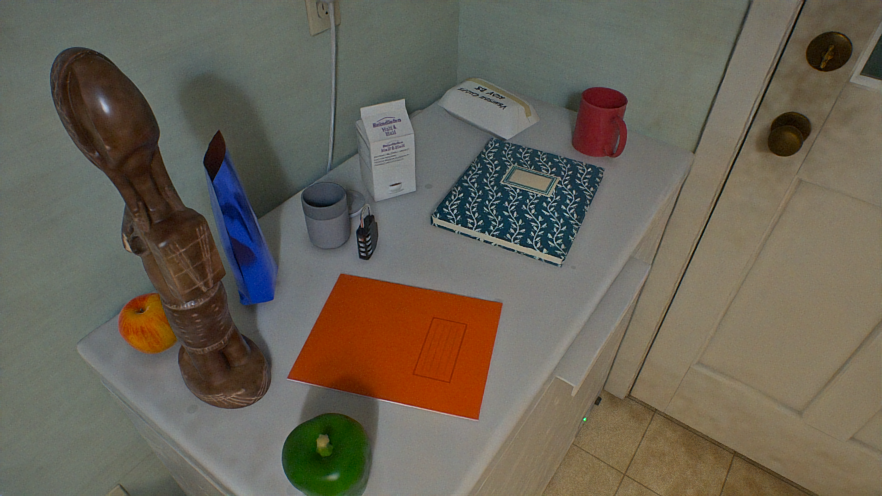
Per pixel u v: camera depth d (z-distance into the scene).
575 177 0.917
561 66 1.135
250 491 0.550
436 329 0.699
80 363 0.781
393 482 0.559
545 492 1.406
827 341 1.157
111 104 0.386
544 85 1.184
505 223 0.828
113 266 0.762
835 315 1.114
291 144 0.952
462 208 0.851
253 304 0.727
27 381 0.724
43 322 0.709
